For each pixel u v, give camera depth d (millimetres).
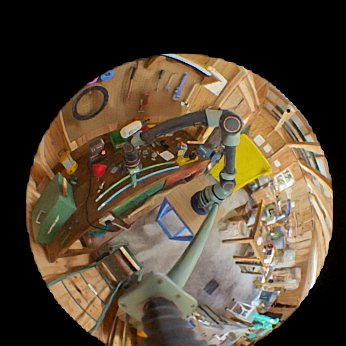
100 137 391
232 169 278
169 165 607
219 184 401
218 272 1372
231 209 2020
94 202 353
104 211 366
